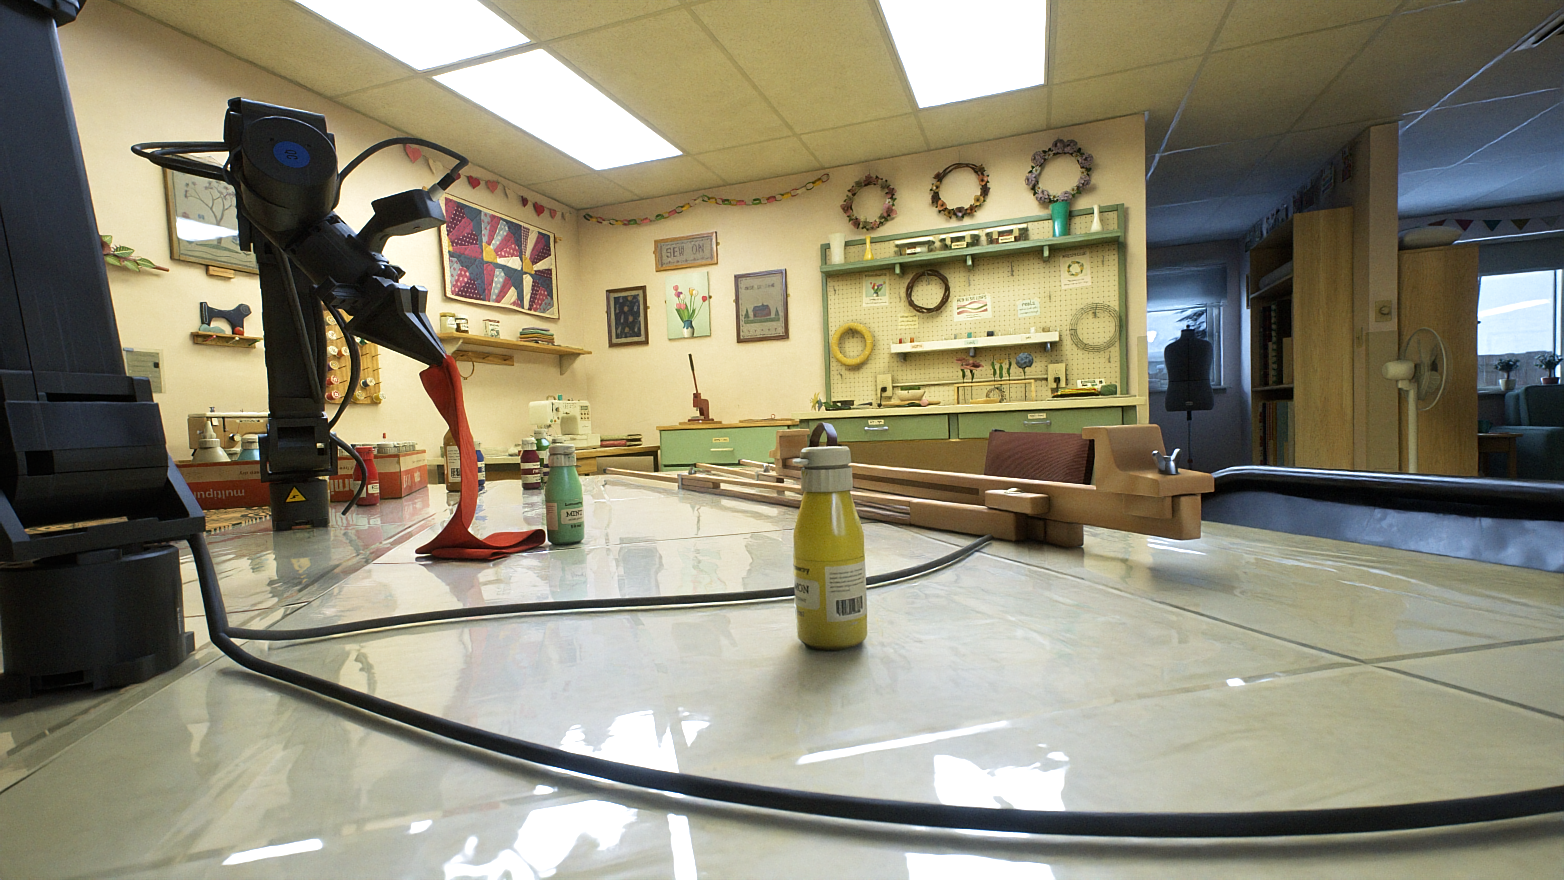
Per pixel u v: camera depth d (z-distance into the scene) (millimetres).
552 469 691
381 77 2921
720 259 4388
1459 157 4495
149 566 346
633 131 3523
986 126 3630
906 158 3967
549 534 690
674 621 405
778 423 3856
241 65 2766
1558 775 213
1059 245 3613
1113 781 214
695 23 2603
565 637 383
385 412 3306
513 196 4155
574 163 3906
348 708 296
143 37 2475
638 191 4400
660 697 292
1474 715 252
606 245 4666
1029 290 3746
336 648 382
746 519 823
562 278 4562
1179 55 3004
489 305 3918
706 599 436
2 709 317
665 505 1004
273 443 862
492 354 3936
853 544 338
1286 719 252
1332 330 4160
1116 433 509
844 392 4121
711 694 293
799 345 4238
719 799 205
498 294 3975
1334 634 342
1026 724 254
